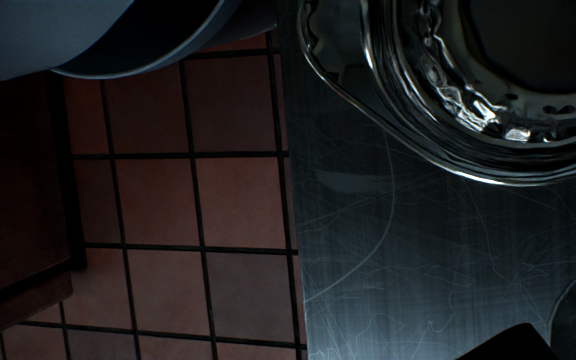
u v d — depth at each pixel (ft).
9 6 0.221
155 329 4.865
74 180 4.871
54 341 5.195
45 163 4.639
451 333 0.941
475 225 0.904
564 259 0.874
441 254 0.926
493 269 0.907
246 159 4.395
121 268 4.869
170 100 4.503
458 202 0.906
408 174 0.922
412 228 0.933
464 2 0.836
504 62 0.835
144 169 4.661
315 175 0.966
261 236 4.459
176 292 4.751
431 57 0.839
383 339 0.976
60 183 4.751
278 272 4.463
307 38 0.668
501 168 0.645
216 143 4.446
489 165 0.649
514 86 0.834
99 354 5.073
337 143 0.947
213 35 2.588
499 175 0.636
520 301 0.902
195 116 4.461
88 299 5.016
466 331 0.934
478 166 0.649
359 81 0.673
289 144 0.972
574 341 0.856
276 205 4.384
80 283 5.014
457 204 0.907
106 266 4.909
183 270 4.700
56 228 4.719
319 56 0.670
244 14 2.716
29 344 5.283
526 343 0.236
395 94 0.679
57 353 5.206
